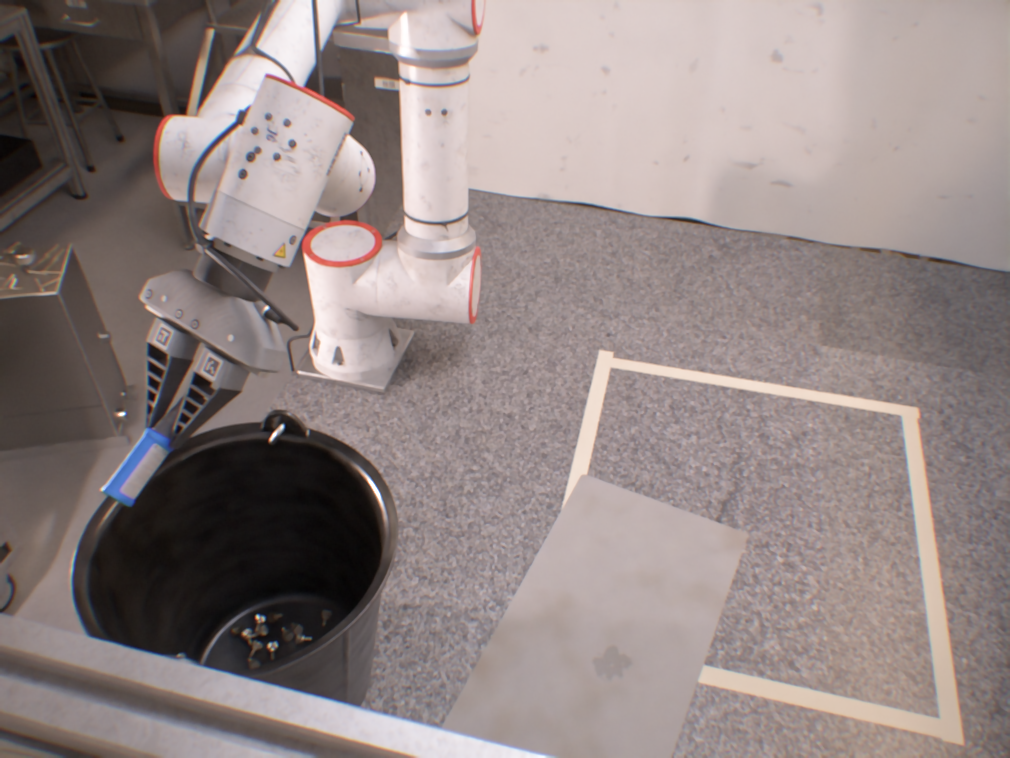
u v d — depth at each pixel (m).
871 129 1.551
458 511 1.206
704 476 1.264
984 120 1.500
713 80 1.573
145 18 2.607
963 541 1.188
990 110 1.486
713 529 1.190
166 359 0.761
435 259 1.232
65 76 3.456
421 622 1.077
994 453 1.312
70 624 1.843
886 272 1.653
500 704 0.998
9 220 2.766
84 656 0.351
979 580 1.142
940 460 1.299
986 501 1.242
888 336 1.511
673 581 1.127
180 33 3.317
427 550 1.157
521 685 1.016
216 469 0.955
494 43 1.612
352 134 2.245
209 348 0.720
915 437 1.332
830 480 1.264
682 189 1.736
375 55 2.081
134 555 0.903
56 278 1.924
